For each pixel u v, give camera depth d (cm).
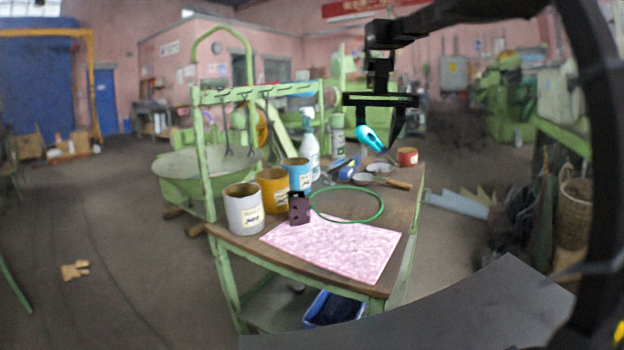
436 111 675.6
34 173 248.4
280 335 22.9
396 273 35.1
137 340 62.4
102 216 175.7
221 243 53.5
